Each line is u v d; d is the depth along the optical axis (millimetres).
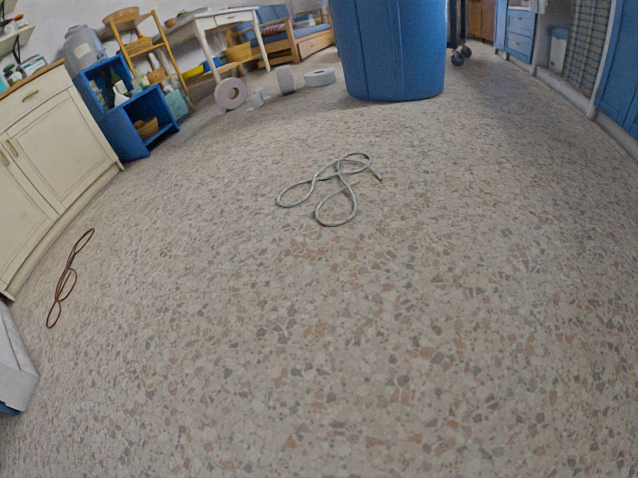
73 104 920
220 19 1599
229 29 2337
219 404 366
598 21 478
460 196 591
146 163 1295
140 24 1373
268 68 2475
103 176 1266
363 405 335
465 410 293
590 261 380
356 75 1092
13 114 593
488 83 1213
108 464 279
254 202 735
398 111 1016
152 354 449
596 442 178
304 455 296
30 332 550
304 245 579
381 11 772
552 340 316
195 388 390
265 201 726
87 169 1110
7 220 671
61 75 783
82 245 844
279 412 347
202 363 423
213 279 562
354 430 312
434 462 255
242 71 2765
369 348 396
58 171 929
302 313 464
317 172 755
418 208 590
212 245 644
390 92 1065
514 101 986
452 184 627
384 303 446
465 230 517
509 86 1160
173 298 545
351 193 659
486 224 515
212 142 1199
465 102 1014
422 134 838
